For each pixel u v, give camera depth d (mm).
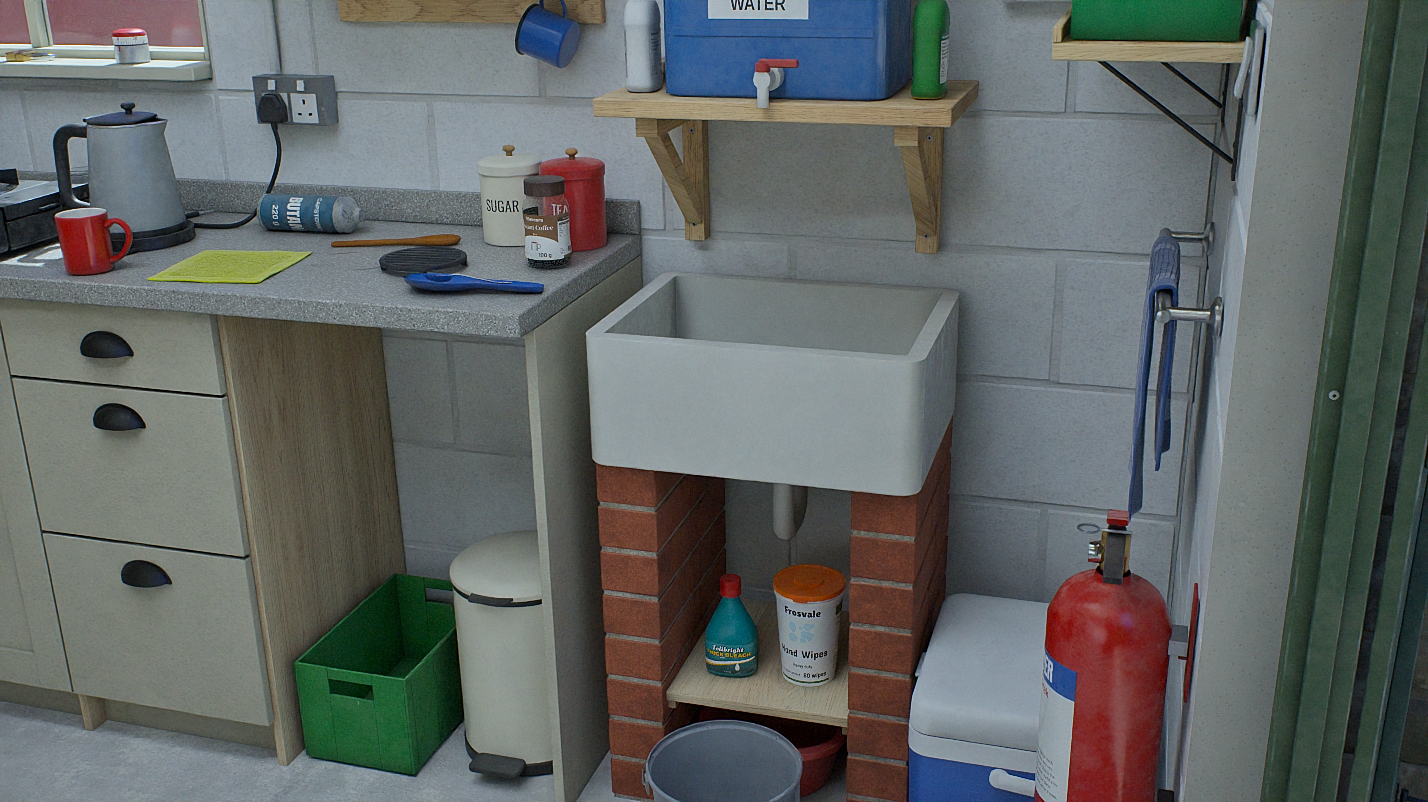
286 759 2540
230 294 2177
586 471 2347
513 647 2414
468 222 2579
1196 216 2220
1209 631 1542
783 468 2108
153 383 2317
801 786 2413
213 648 2474
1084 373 2357
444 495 2823
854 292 2374
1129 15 1605
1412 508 1389
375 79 2561
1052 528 2465
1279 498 1471
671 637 2358
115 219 2291
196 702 2530
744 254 2464
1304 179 1361
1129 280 2284
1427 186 1288
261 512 2401
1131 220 2252
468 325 2070
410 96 2558
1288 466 1457
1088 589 1670
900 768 2249
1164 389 1828
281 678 2502
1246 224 1430
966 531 2515
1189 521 2074
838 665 2420
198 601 2448
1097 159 2236
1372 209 1296
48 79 2771
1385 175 1283
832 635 2335
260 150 2683
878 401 2027
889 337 2383
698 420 2123
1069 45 1612
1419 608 1683
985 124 2269
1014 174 2282
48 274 2304
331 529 2619
